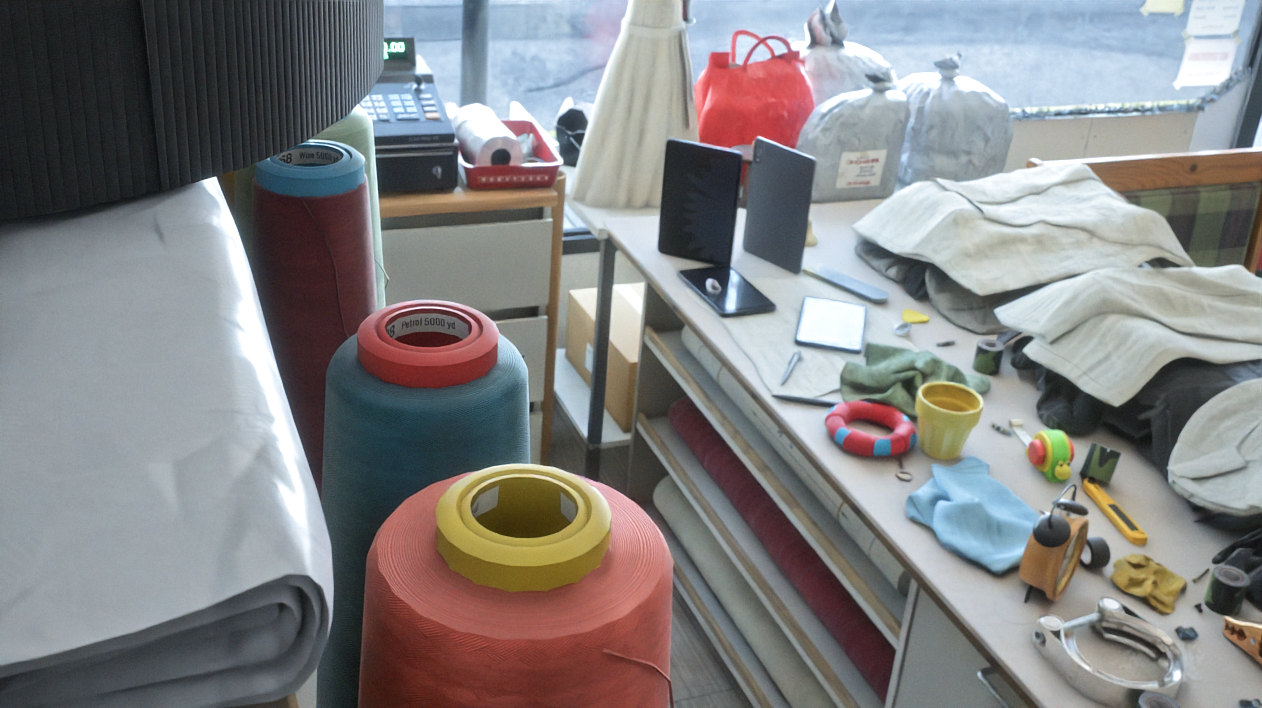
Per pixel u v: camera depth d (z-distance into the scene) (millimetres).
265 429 175
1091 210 2731
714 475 2884
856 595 2255
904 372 2280
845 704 2330
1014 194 2826
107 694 153
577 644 194
